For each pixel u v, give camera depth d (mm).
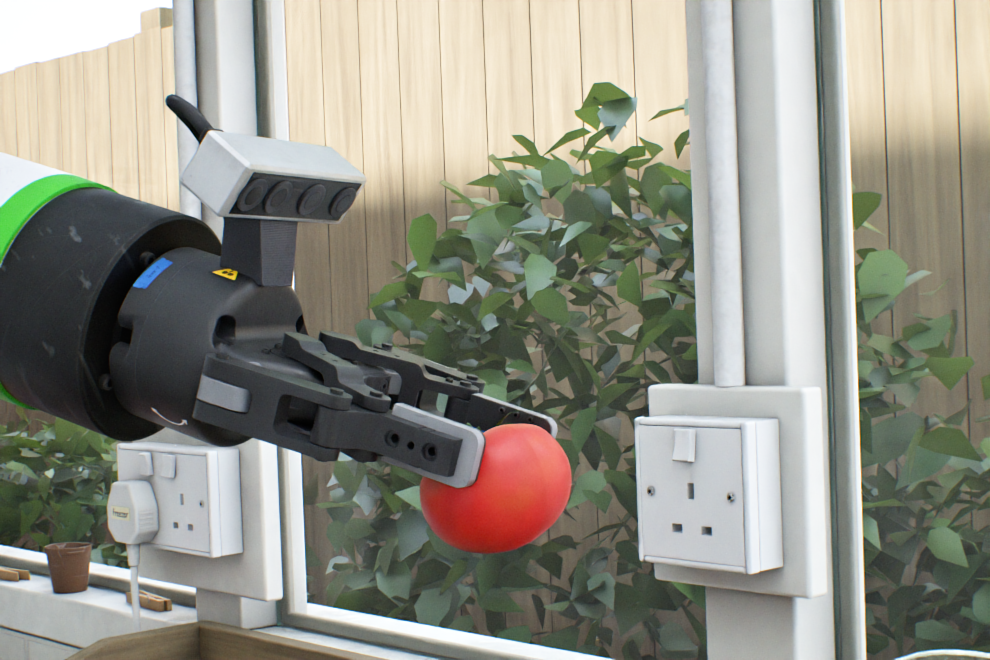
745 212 1005
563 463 644
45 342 688
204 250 735
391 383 730
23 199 713
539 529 641
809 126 1003
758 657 1011
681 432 976
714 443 967
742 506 953
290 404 634
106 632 1561
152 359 679
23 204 711
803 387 962
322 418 618
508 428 640
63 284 685
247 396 629
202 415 632
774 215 989
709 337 1030
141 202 724
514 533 634
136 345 682
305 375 658
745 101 1001
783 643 997
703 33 1001
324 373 651
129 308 686
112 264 683
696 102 1029
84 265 685
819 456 965
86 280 682
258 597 1368
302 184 686
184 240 720
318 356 657
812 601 1000
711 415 1007
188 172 660
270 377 622
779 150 985
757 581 986
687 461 972
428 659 1289
